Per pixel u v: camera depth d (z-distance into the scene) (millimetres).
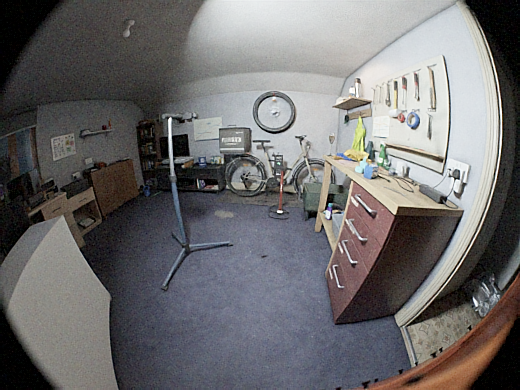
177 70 1533
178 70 1541
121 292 830
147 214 2051
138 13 330
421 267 506
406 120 717
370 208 613
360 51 942
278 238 1679
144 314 732
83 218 1513
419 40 325
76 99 987
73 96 859
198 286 1064
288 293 1041
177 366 470
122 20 311
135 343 509
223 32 875
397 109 789
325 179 1528
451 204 405
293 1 481
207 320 808
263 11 615
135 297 836
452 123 368
